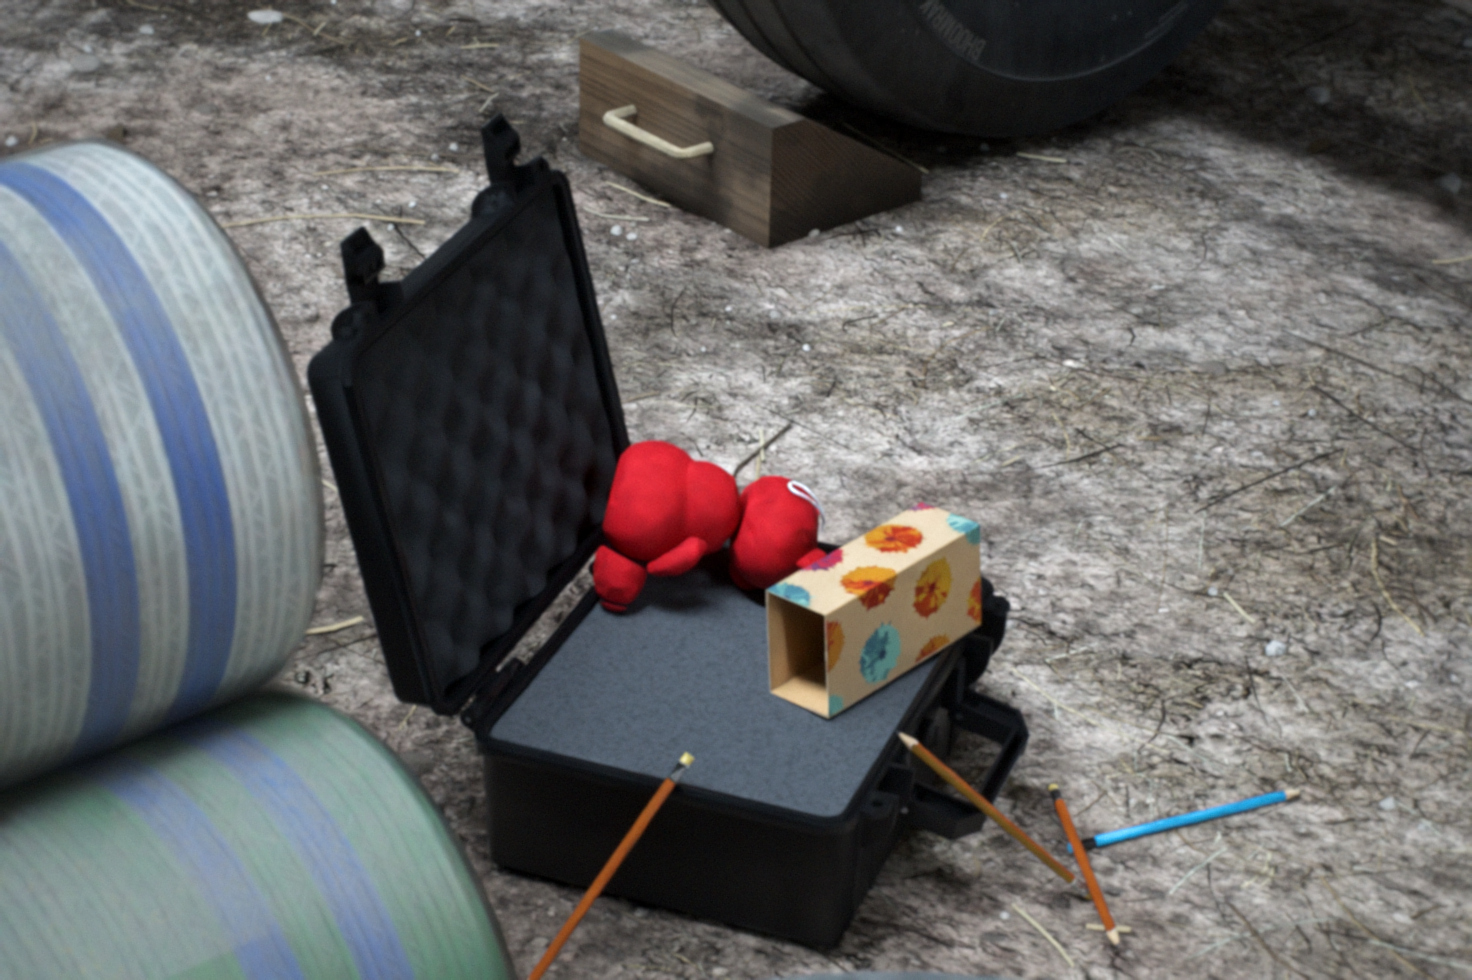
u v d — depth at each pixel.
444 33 3.488
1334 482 2.612
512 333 2.147
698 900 2.039
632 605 2.198
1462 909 2.086
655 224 3.042
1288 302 2.923
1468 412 2.733
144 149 3.176
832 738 2.055
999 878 2.105
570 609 2.400
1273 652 2.366
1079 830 2.157
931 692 2.098
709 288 2.916
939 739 2.177
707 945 2.032
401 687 2.042
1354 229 3.076
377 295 1.993
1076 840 2.122
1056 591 2.443
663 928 2.047
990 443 2.658
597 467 2.268
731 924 2.053
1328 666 2.355
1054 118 3.220
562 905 2.066
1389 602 2.440
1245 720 2.286
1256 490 2.597
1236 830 2.162
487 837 2.132
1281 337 2.856
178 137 3.205
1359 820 2.176
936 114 3.112
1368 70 3.464
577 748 2.037
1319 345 2.837
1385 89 3.414
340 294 2.885
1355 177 3.193
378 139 3.213
